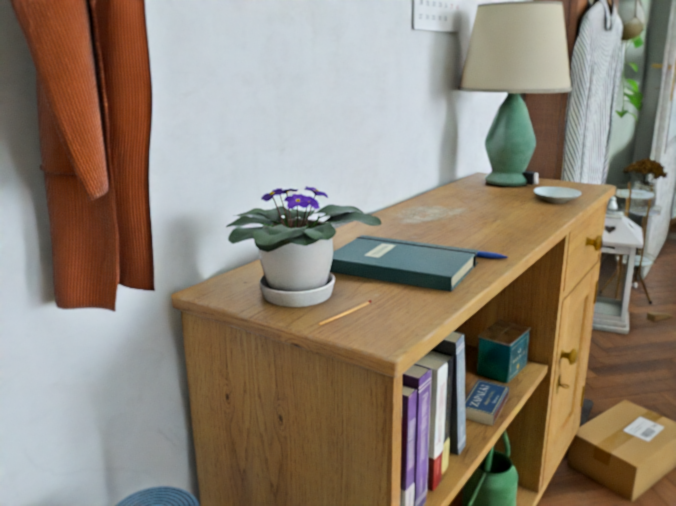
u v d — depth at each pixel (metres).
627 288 2.488
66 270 0.682
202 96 0.865
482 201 1.352
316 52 1.059
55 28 0.560
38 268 0.705
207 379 0.876
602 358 2.333
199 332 0.858
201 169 0.887
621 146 3.434
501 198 1.377
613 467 1.604
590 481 1.662
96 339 0.786
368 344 0.693
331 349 0.703
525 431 1.395
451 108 1.537
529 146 1.458
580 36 1.747
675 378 2.201
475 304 0.820
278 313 0.780
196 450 0.940
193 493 0.986
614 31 2.008
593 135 2.095
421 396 0.841
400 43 1.283
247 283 0.884
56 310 0.733
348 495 0.772
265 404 0.818
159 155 0.821
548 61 1.343
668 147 3.086
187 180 0.868
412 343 0.694
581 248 1.348
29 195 0.682
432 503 0.918
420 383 0.831
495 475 1.279
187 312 0.839
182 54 0.824
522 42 1.332
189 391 0.909
